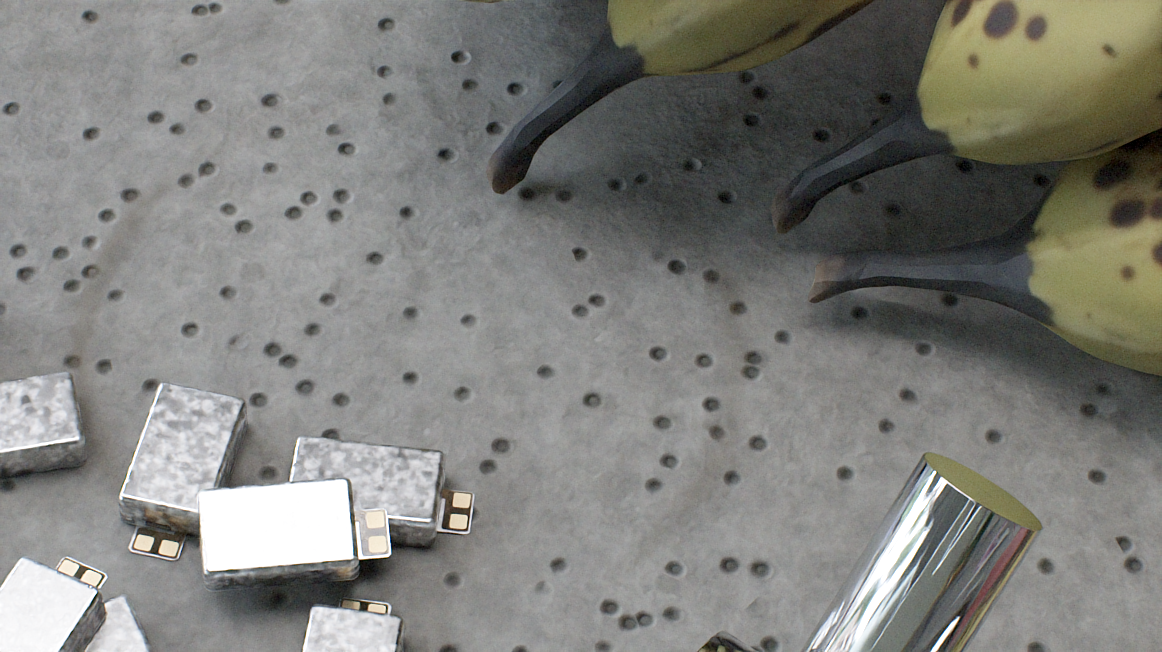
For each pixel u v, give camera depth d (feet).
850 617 0.885
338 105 1.218
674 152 1.212
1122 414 1.147
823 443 1.133
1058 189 1.133
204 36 1.236
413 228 1.183
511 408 1.136
